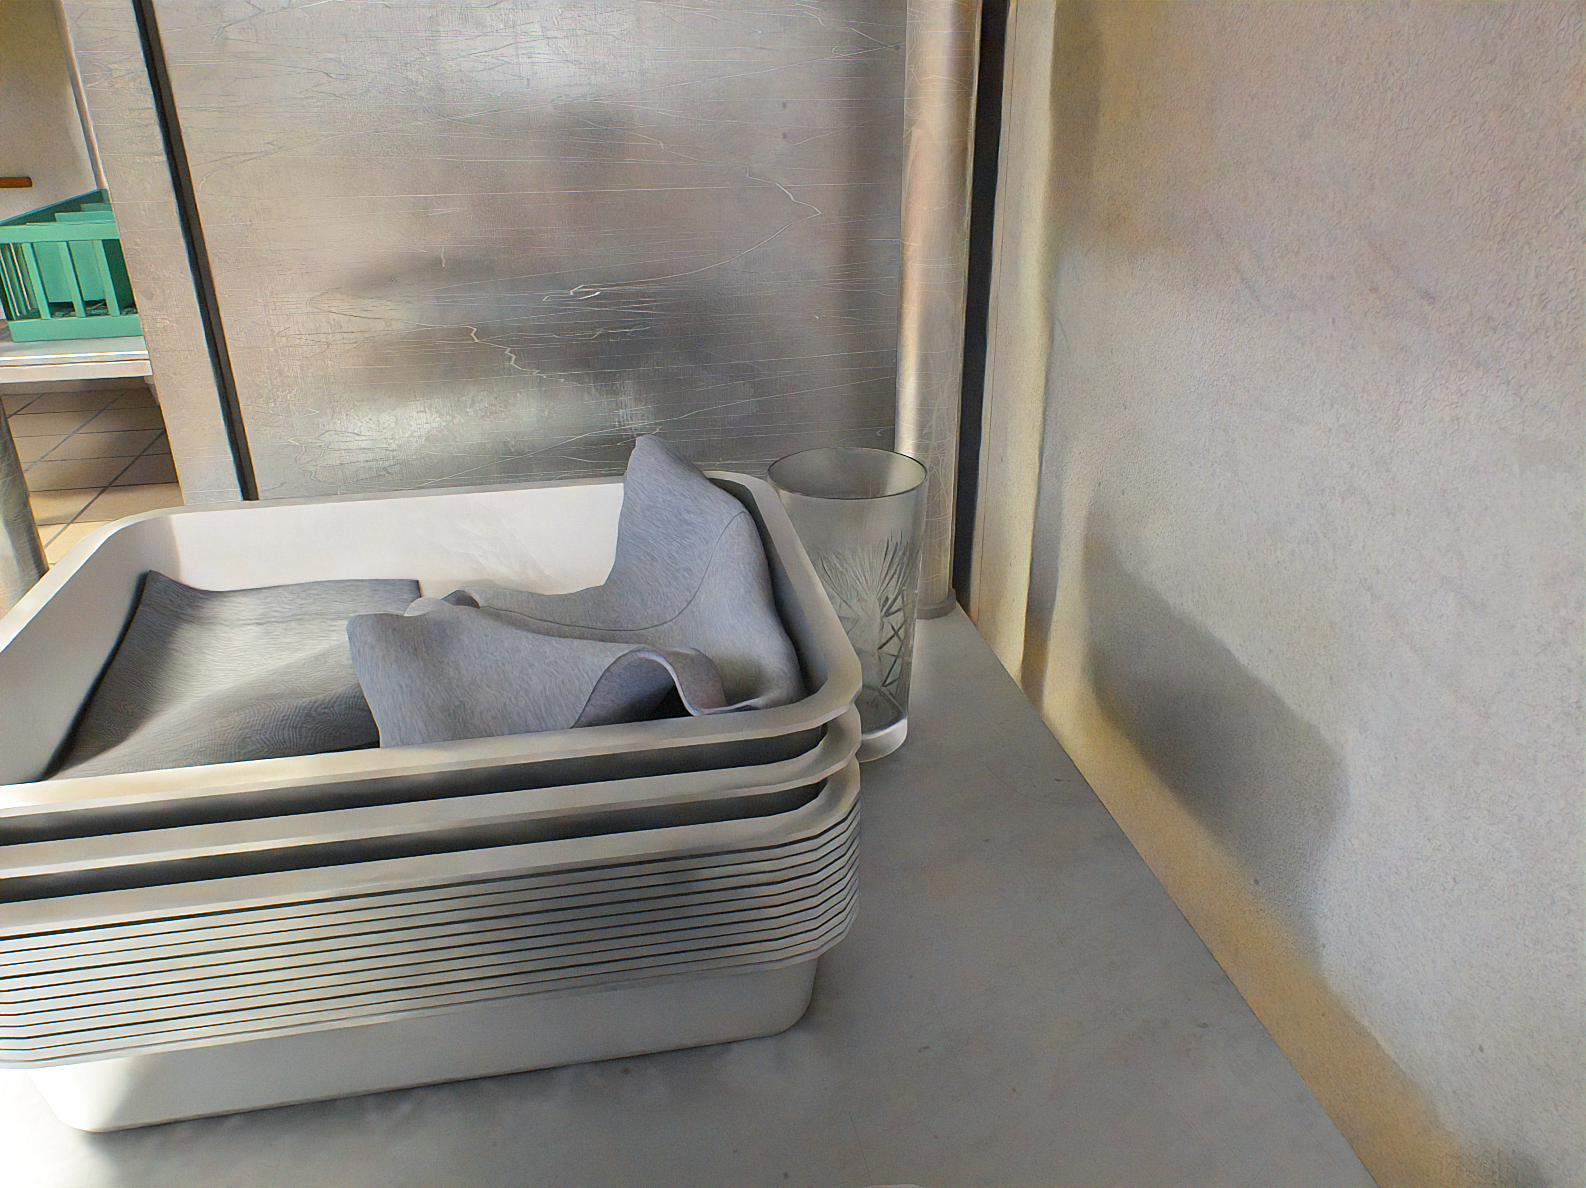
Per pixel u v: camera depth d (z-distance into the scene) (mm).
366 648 456
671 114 791
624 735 379
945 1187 412
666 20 767
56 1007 378
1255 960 591
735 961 421
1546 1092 407
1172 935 528
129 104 736
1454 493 426
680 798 387
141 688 511
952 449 785
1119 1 647
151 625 545
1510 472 399
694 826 407
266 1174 420
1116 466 700
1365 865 496
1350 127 466
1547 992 402
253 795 374
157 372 804
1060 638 810
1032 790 632
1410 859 467
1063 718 817
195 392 814
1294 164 504
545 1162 423
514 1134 434
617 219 813
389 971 395
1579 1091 392
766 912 414
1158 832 686
